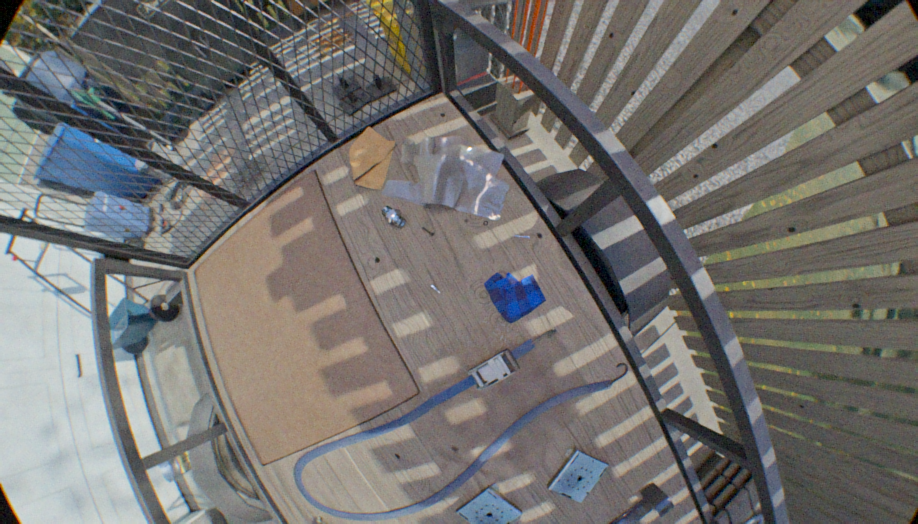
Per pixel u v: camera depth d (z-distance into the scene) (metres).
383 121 0.671
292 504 0.465
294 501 0.467
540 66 0.327
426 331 0.554
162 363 1.022
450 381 0.531
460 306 0.565
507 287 0.522
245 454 0.495
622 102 0.664
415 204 0.615
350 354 0.541
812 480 0.338
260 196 0.628
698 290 0.255
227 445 0.497
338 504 0.468
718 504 0.570
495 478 0.480
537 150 1.190
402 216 0.610
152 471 0.747
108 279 0.998
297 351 0.547
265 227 0.613
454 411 0.517
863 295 0.212
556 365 0.531
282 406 0.518
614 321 0.533
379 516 0.457
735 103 0.354
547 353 0.537
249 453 0.494
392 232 0.603
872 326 0.196
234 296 0.579
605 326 0.541
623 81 0.607
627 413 0.497
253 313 0.568
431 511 0.467
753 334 0.554
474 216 0.602
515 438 0.502
